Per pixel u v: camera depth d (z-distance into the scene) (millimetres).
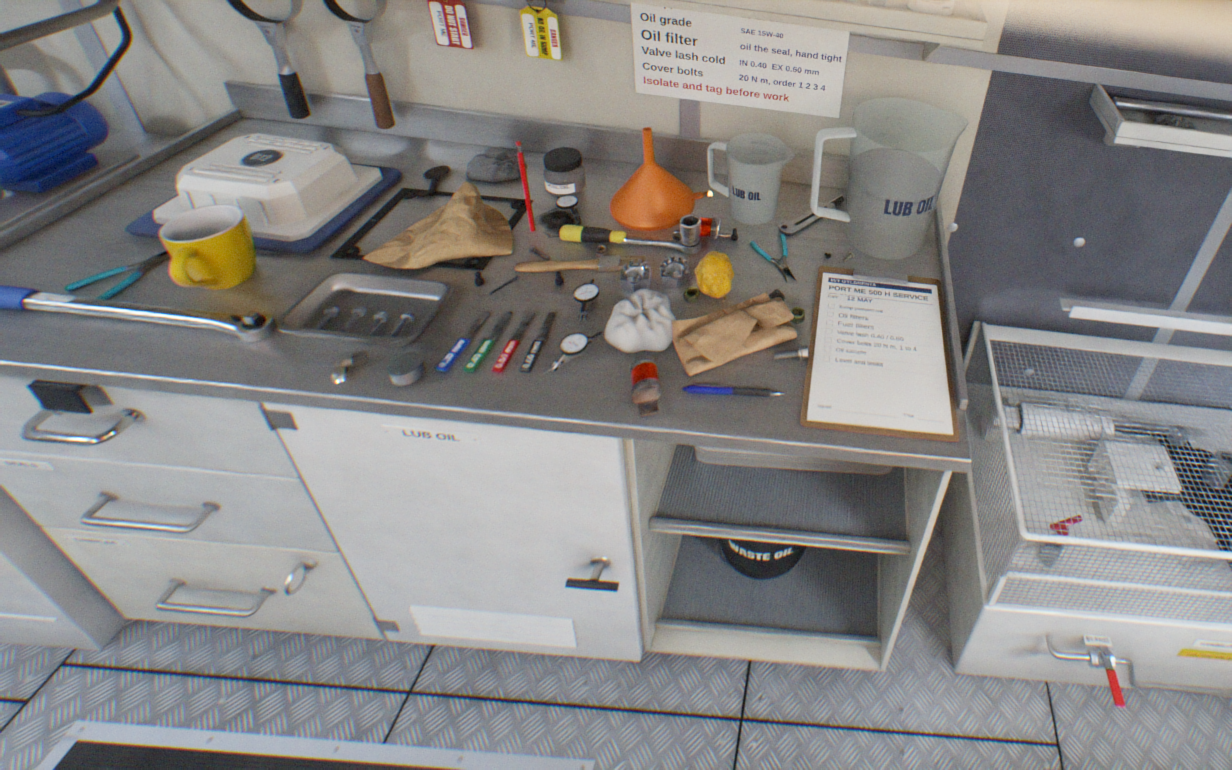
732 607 1366
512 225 1157
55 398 859
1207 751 1333
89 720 1163
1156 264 1499
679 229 1211
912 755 1268
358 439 926
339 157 1137
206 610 1116
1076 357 1662
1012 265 1510
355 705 1226
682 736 1248
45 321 878
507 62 1275
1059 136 1331
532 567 1096
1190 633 1275
